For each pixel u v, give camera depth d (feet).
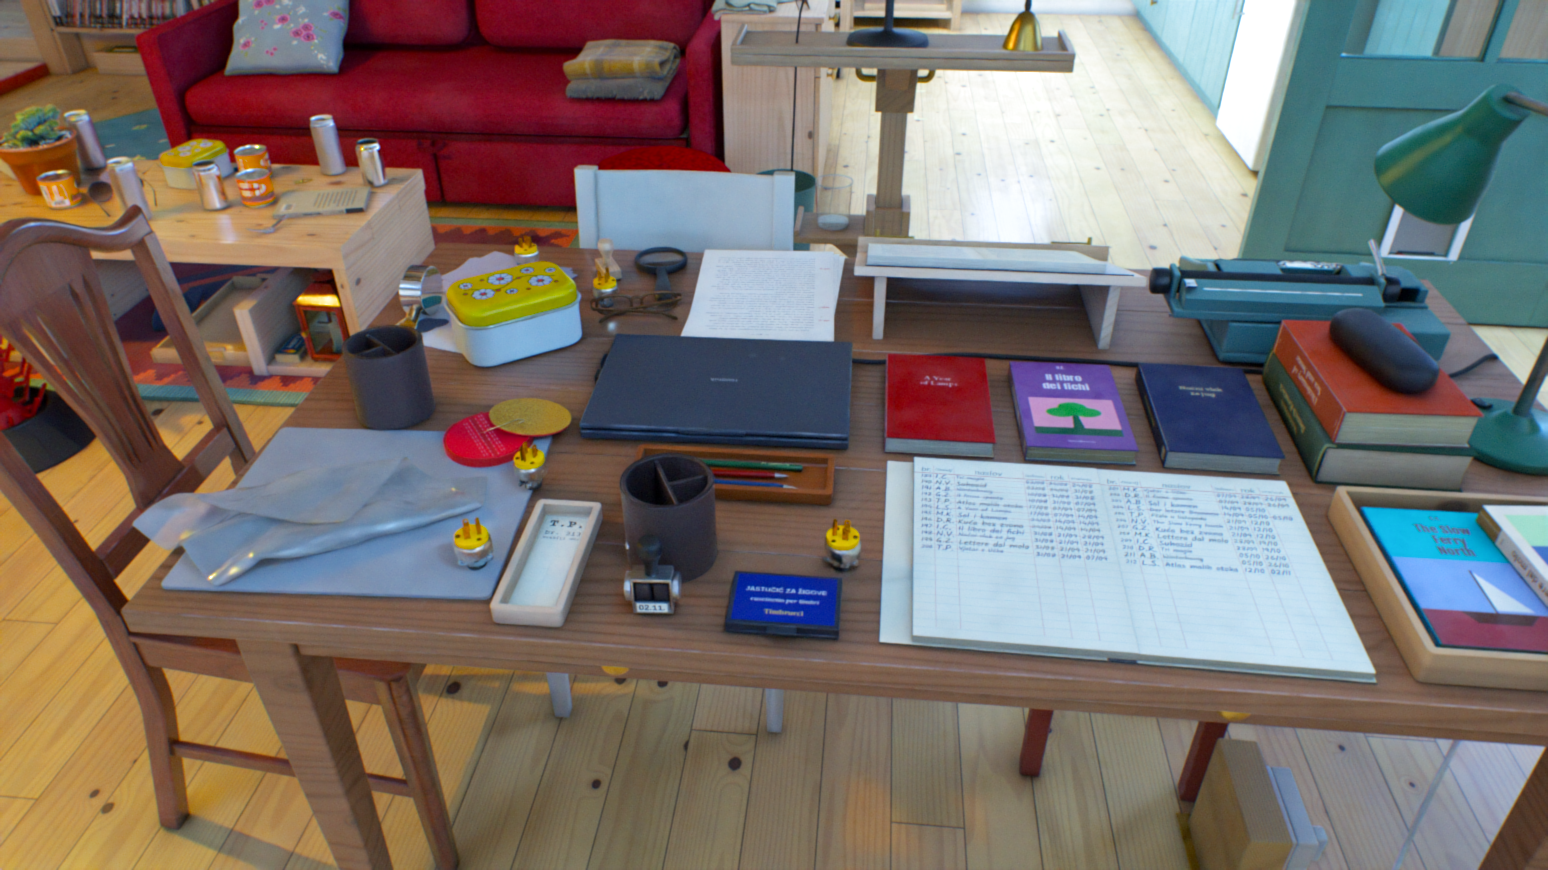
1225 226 12.115
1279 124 9.347
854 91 16.515
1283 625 3.340
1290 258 10.011
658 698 6.365
